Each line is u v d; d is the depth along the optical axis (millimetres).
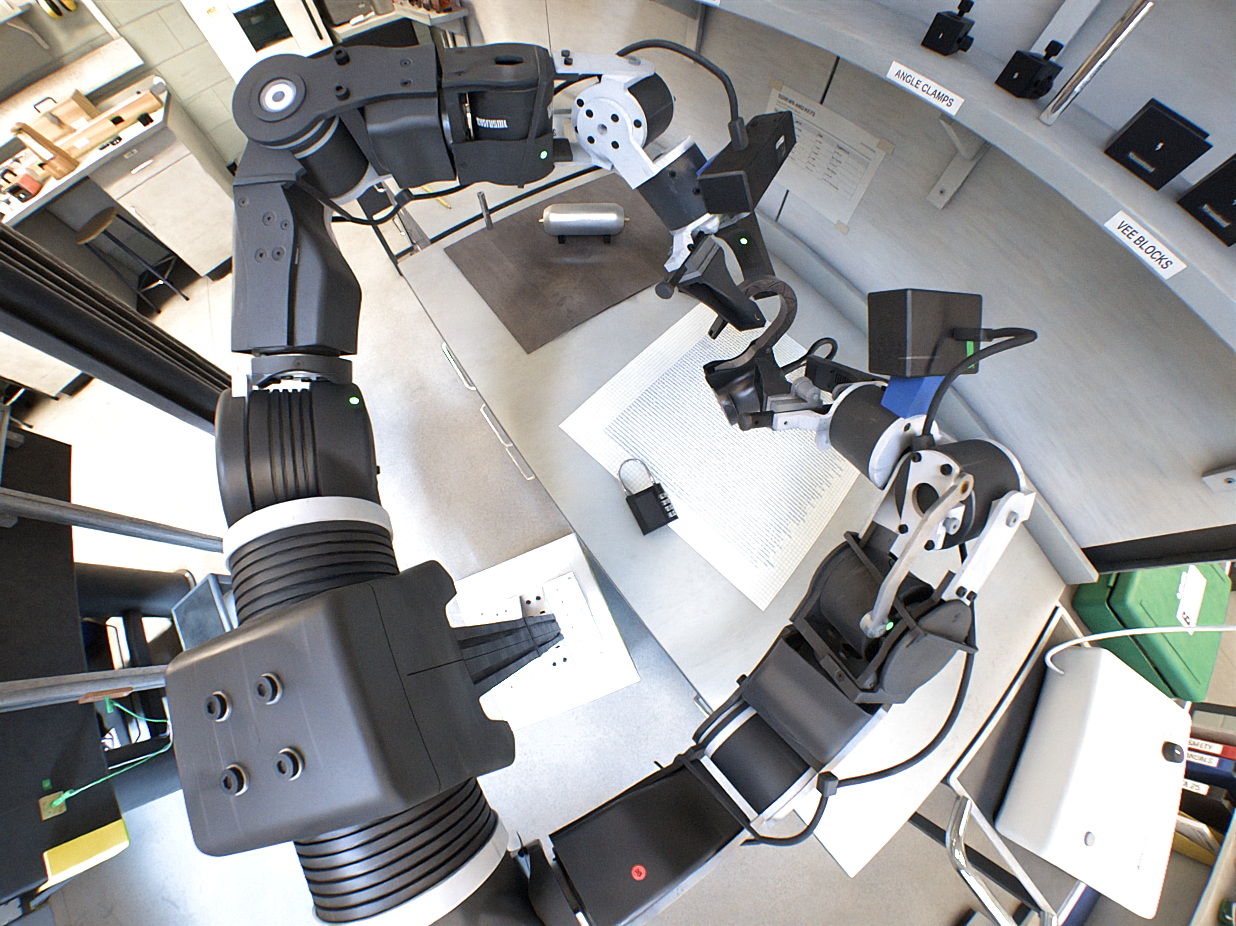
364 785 106
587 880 147
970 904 872
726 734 228
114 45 1028
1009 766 373
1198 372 224
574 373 548
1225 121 139
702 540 472
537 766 1116
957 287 412
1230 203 127
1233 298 117
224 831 94
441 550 1354
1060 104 156
